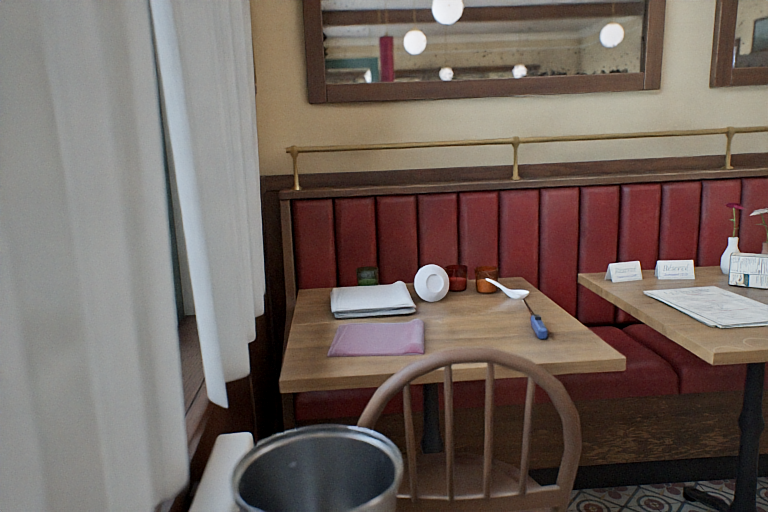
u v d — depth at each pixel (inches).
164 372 27.25
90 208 18.68
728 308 59.93
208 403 44.00
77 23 17.91
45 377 18.45
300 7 85.45
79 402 19.14
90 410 19.39
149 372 26.67
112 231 19.42
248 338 48.19
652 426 79.70
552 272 91.16
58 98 17.69
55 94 17.62
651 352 81.23
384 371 48.32
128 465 20.58
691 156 93.39
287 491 33.24
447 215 88.07
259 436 73.74
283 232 85.61
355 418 76.23
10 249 17.35
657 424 79.69
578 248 91.68
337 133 89.34
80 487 19.52
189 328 60.50
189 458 38.08
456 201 88.03
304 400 73.86
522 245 89.78
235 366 41.03
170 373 27.62
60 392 18.76
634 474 82.52
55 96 17.63
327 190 85.89
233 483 29.34
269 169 89.63
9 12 16.68
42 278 18.02
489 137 91.20
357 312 62.14
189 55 36.22
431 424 63.38
